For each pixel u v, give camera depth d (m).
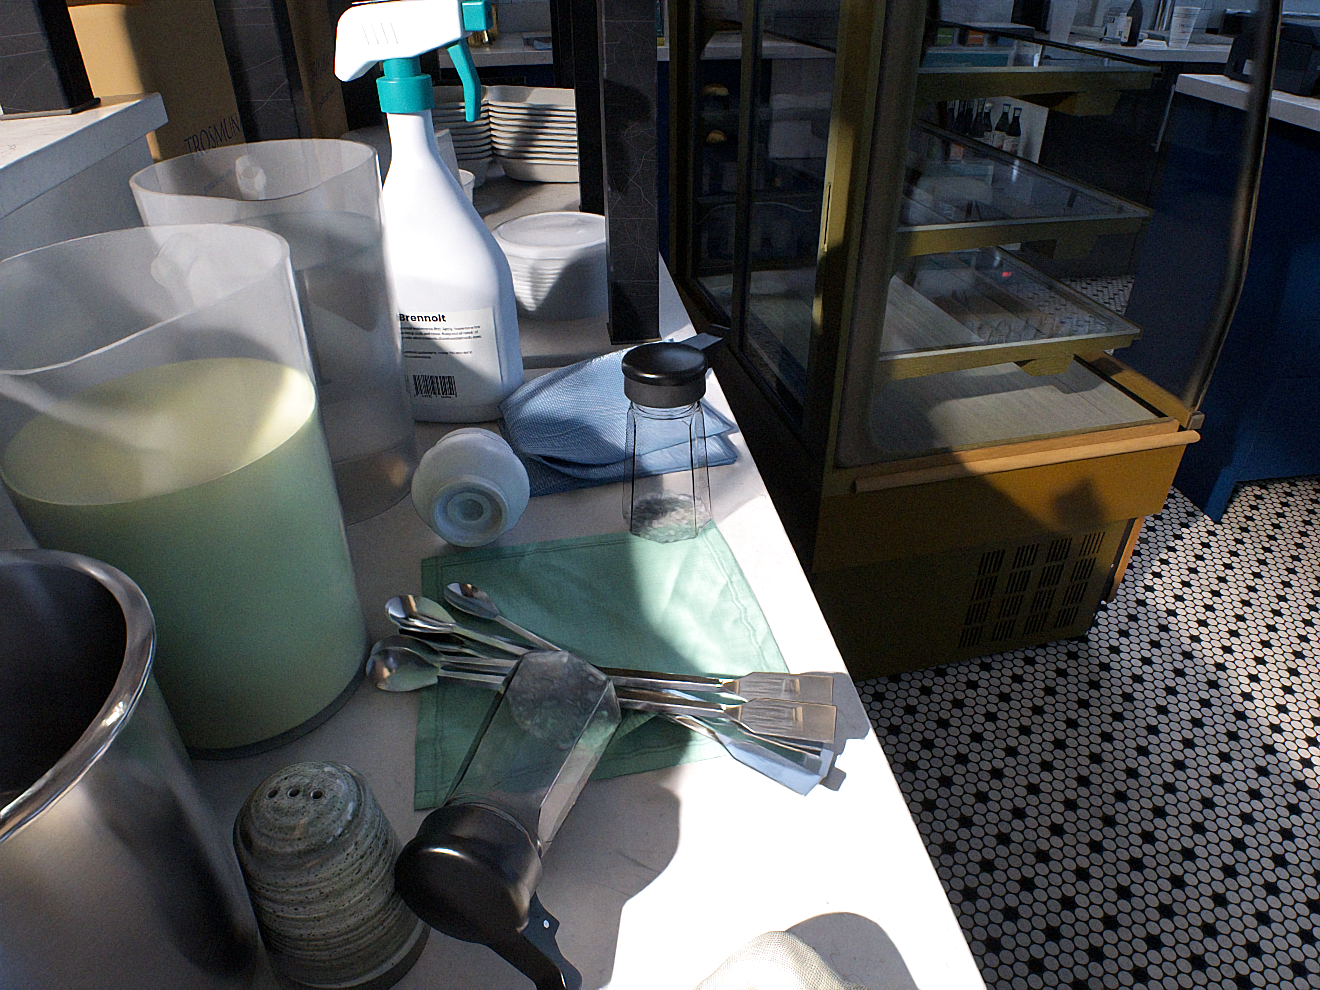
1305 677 1.632
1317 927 1.208
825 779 0.358
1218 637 1.732
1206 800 1.403
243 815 0.258
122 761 0.208
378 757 0.368
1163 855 1.320
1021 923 1.235
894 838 0.334
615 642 0.426
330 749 0.372
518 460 0.479
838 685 0.402
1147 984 1.152
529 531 0.505
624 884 0.319
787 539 0.498
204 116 0.718
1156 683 1.629
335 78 1.149
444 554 0.487
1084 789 1.430
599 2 0.588
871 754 0.369
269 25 0.557
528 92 1.206
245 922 0.280
